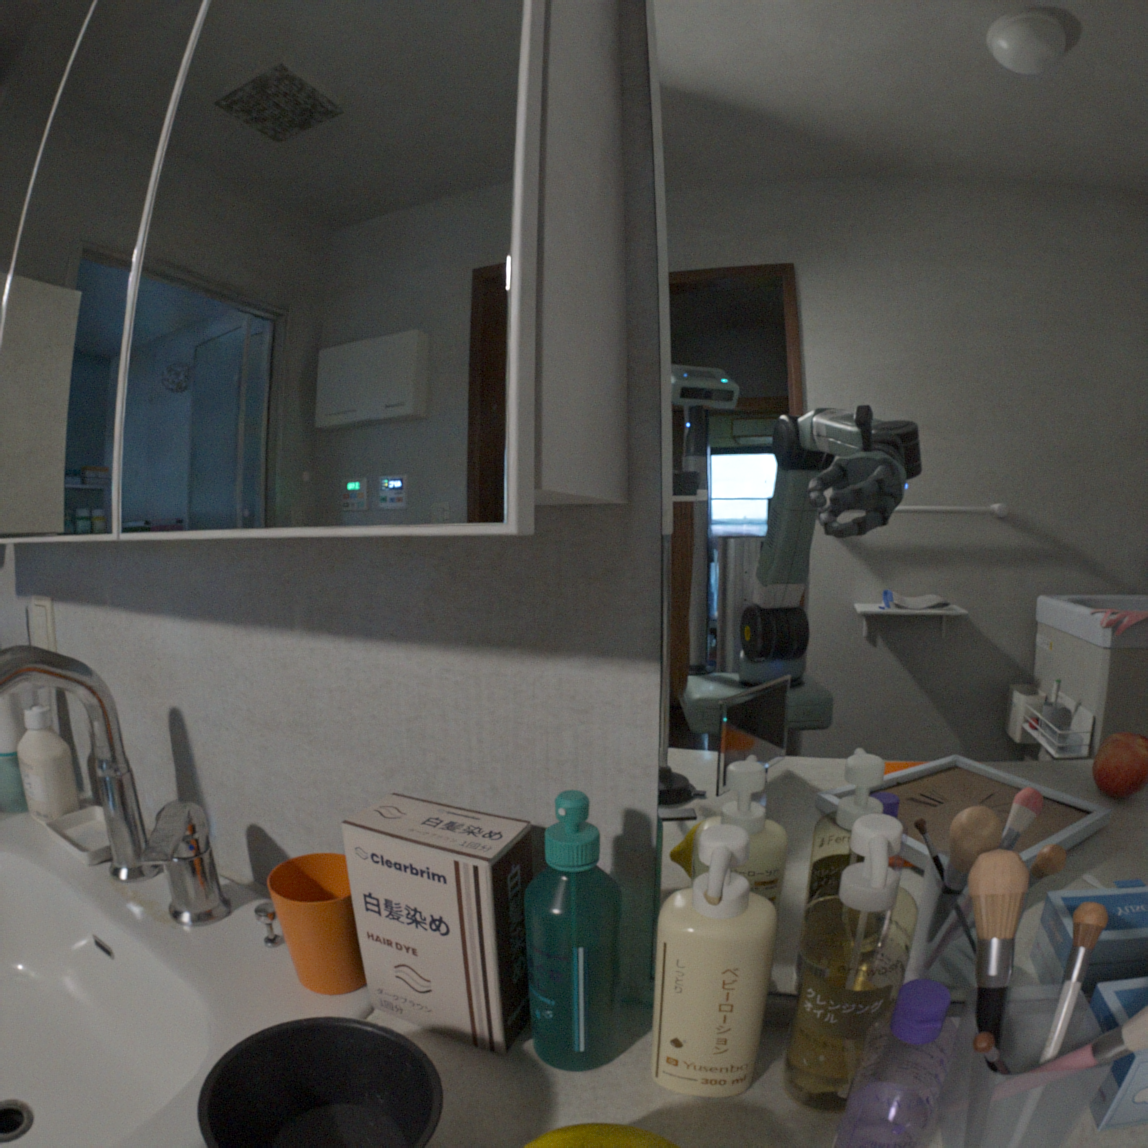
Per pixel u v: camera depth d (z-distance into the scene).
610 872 0.378
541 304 0.246
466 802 0.412
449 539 0.406
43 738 0.511
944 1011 0.195
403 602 0.421
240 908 0.439
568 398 0.273
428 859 0.325
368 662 0.434
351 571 0.435
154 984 0.355
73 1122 0.271
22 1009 0.365
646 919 0.371
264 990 0.343
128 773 0.459
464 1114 0.267
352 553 0.434
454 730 0.411
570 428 0.276
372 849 0.339
